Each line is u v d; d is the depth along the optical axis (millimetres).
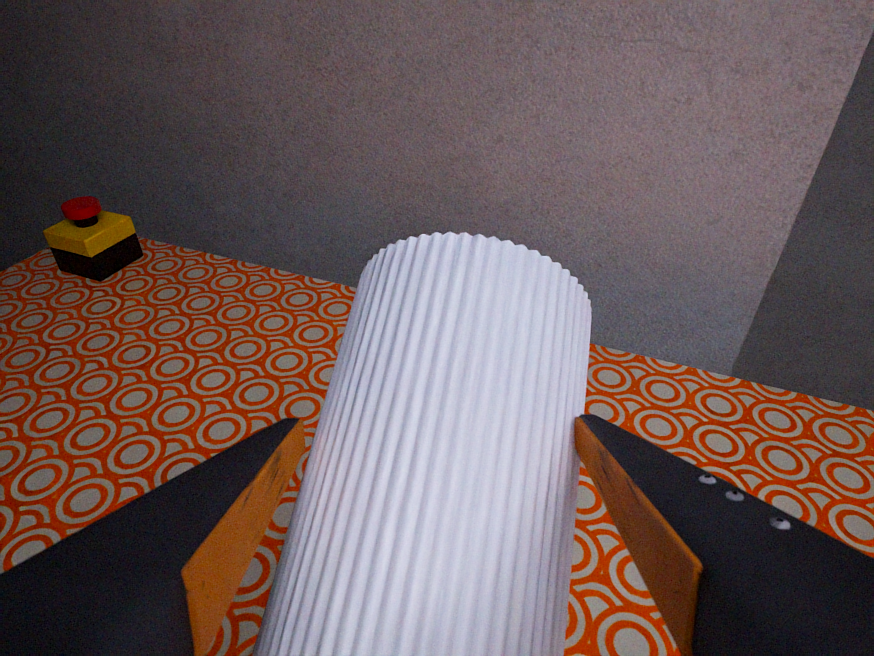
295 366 528
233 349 547
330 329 575
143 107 799
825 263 1263
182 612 77
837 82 464
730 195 548
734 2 463
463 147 635
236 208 835
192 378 513
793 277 1309
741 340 627
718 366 656
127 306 605
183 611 77
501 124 603
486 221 676
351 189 731
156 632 69
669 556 85
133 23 724
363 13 596
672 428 468
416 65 605
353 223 761
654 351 680
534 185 626
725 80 497
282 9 631
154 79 762
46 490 412
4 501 404
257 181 789
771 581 70
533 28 537
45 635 62
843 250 1232
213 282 645
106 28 747
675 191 568
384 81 630
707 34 483
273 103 706
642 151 559
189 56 718
